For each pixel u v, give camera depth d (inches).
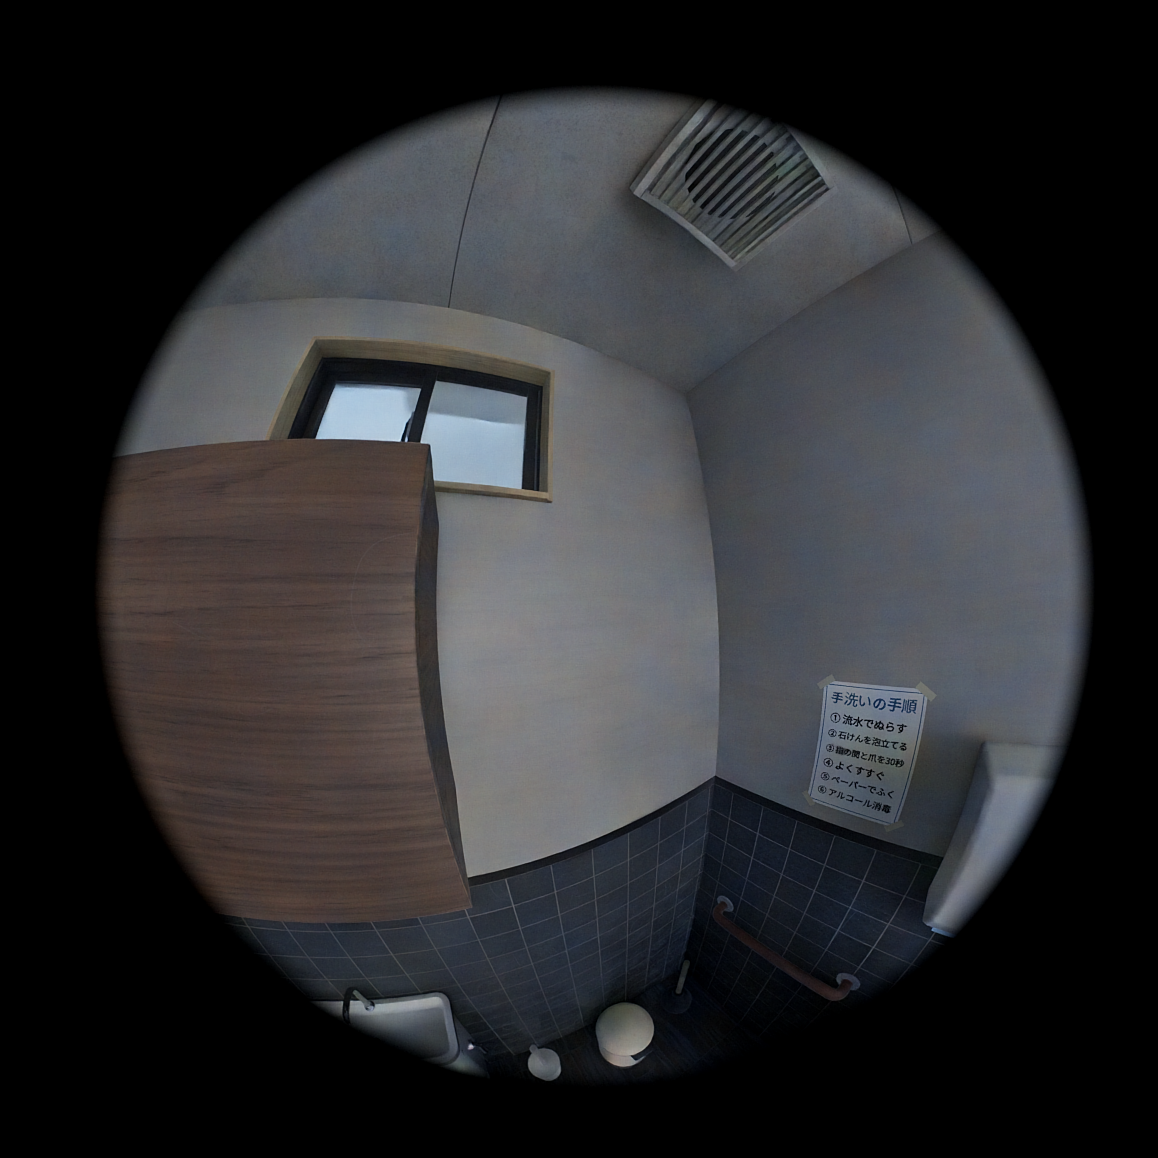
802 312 14.97
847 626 16.10
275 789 3.82
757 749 22.08
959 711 7.95
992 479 6.17
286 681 4.72
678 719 23.76
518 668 17.29
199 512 3.29
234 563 4.07
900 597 12.56
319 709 5.13
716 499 27.65
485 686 16.11
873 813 11.25
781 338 17.72
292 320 8.97
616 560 21.92
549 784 17.22
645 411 25.86
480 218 8.72
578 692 19.19
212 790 2.50
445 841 6.16
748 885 18.67
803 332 15.64
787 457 20.00
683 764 23.73
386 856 5.08
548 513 19.42
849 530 15.88
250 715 3.90
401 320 13.99
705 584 27.16
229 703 3.56
